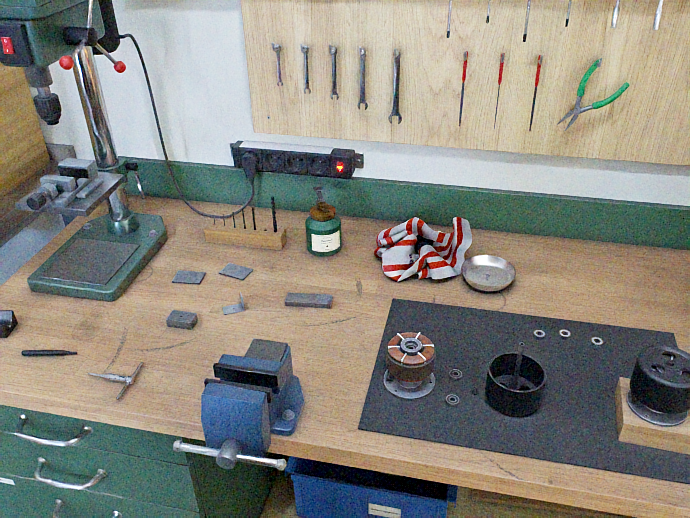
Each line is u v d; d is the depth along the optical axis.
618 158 1.336
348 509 1.548
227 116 1.511
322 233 1.391
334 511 1.559
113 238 1.453
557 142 1.346
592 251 1.422
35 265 1.420
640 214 1.397
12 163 1.529
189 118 1.537
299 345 1.188
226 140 1.547
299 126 1.459
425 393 1.069
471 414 1.040
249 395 0.914
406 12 1.271
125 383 1.117
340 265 1.397
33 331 1.236
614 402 1.056
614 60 1.234
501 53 1.274
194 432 1.051
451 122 1.374
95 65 1.281
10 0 1.036
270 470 1.673
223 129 1.532
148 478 1.199
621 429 0.978
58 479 1.273
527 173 1.422
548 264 1.385
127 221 1.457
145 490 1.224
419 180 1.491
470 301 1.286
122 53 1.483
